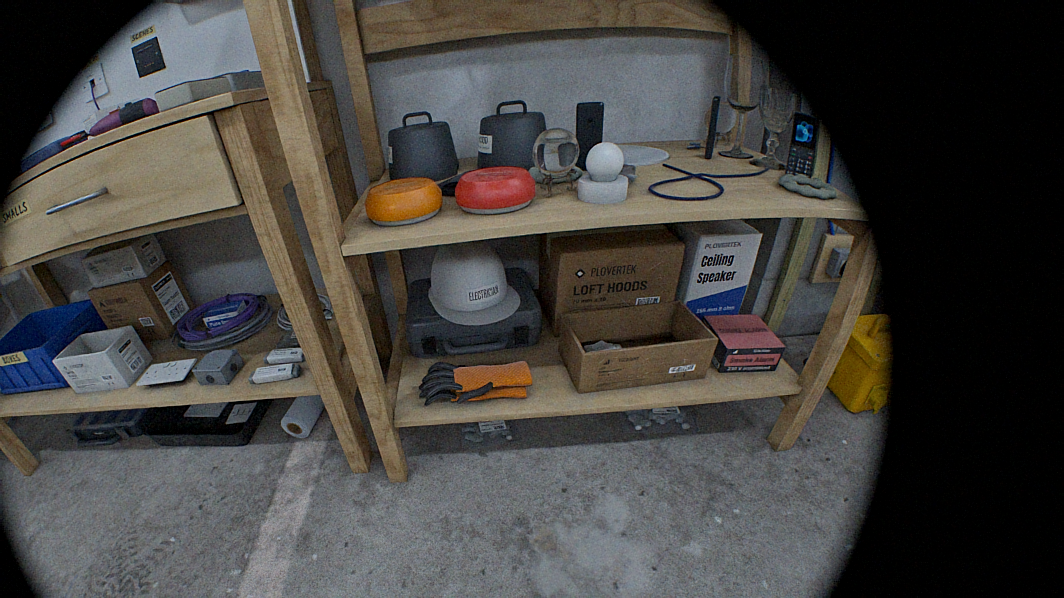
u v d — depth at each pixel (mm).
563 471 963
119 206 604
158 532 962
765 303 1153
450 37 865
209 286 1365
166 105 545
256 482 1061
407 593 783
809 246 1026
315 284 1351
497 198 619
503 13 828
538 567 789
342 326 716
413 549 858
